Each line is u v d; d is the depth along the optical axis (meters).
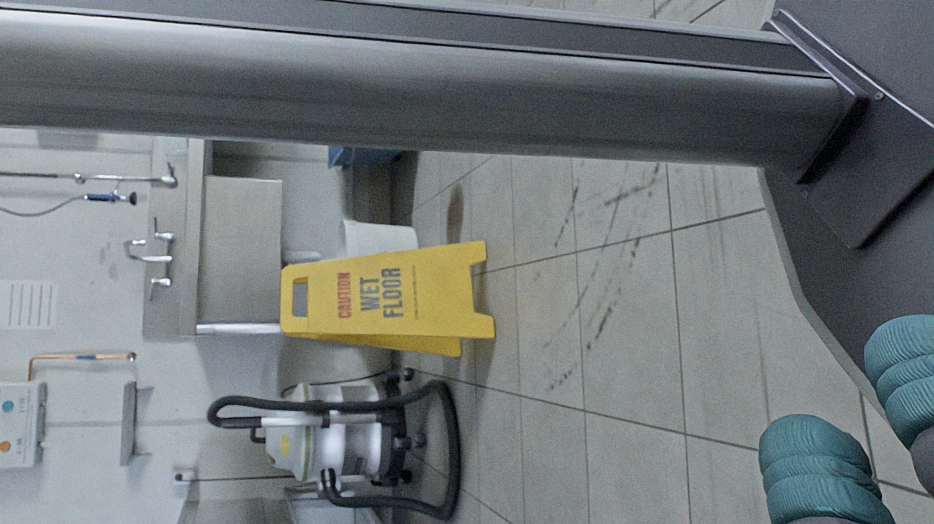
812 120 0.502
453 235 2.291
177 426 2.935
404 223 2.995
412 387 2.769
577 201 1.455
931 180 0.456
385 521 3.044
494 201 1.931
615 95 0.466
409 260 1.980
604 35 0.502
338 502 2.454
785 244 0.575
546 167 1.609
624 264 1.270
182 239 3.044
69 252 2.966
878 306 0.488
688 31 0.531
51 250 2.953
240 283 2.524
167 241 2.976
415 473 2.681
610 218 1.323
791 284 0.568
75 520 2.794
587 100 0.464
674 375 1.113
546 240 1.595
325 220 3.214
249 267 2.541
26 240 2.939
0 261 2.904
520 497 1.694
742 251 0.970
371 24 0.457
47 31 0.395
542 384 1.593
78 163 3.036
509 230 1.816
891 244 0.480
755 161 0.525
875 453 0.760
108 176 2.975
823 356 0.825
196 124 0.438
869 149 0.491
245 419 2.407
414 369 2.746
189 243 2.435
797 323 0.867
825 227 0.534
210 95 0.424
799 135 0.510
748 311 0.954
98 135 3.073
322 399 2.583
